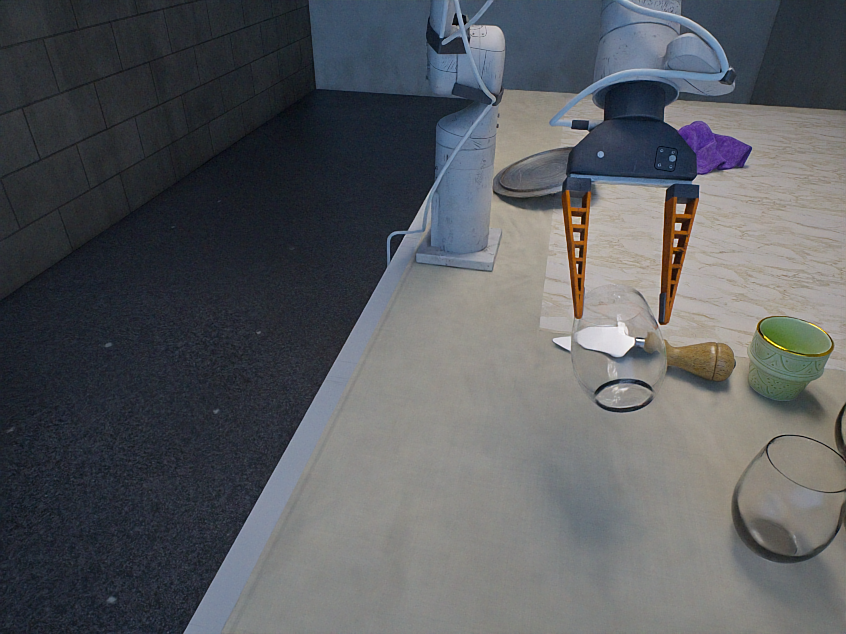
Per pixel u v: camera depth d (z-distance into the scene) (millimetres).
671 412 705
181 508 1483
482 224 972
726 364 720
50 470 1580
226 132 3626
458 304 893
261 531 572
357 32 4546
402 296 911
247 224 2797
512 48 4366
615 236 1078
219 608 509
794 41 3524
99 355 1982
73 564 1356
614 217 1144
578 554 550
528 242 1059
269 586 523
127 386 1856
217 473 1575
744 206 1189
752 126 1622
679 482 620
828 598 517
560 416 699
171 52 3026
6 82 2154
